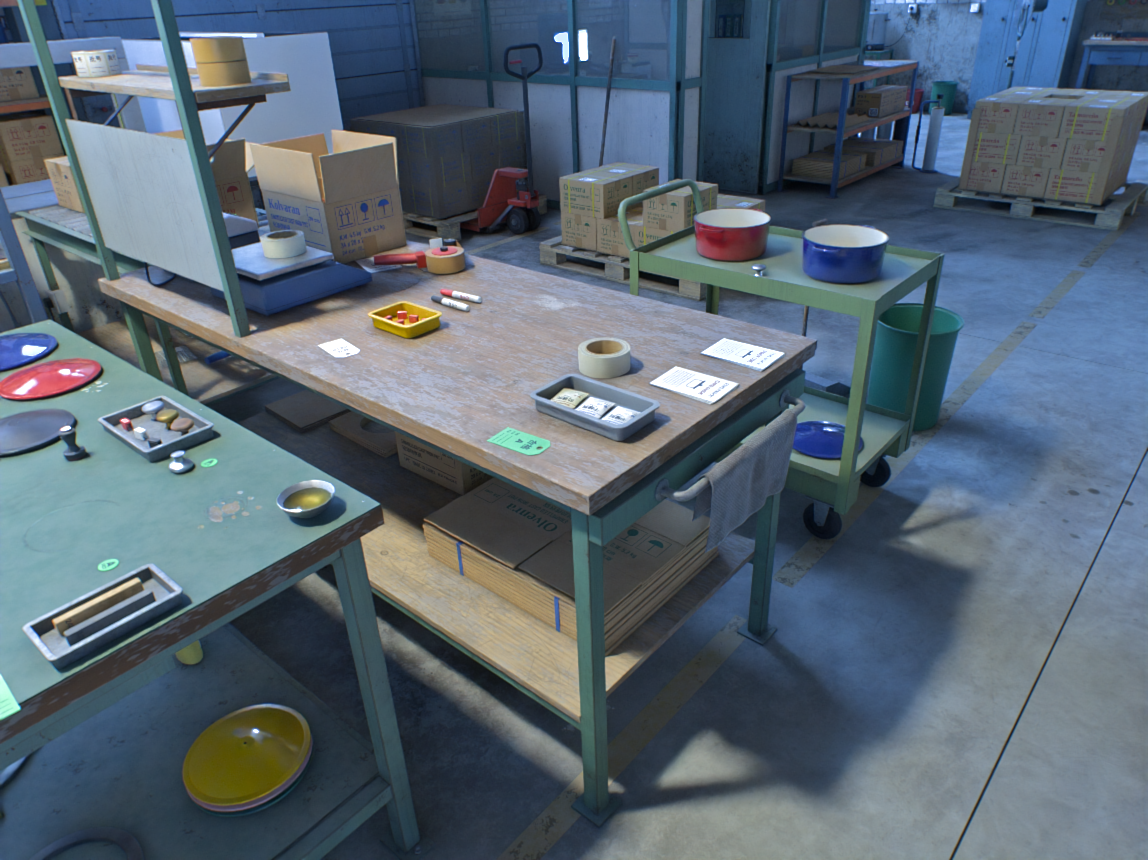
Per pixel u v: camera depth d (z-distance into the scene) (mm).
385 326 1961
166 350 2751
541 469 1389
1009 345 3841
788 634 2216
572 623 1818
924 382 3048
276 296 2075
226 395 2935
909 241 5360
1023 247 5160
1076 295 4386
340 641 2254
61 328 2071
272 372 1962
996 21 8947
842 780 1810
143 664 1110
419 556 2128
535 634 1858
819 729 1935
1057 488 2785
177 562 1196
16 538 1264
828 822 1722
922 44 9922
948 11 9609
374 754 1650
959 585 2367
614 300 2108
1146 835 1672
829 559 2492
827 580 2407
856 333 4034
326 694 2086
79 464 1460
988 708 1971
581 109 5918
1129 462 2912
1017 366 3639
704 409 1560
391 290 2240
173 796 1576
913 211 6016
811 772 1831
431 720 2000
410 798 1645
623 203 2589
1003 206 6050
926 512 2689
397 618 2328
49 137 4579
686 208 4419
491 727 1974
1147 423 3152
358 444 2664
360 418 2760
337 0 6108
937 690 2026
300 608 2380
